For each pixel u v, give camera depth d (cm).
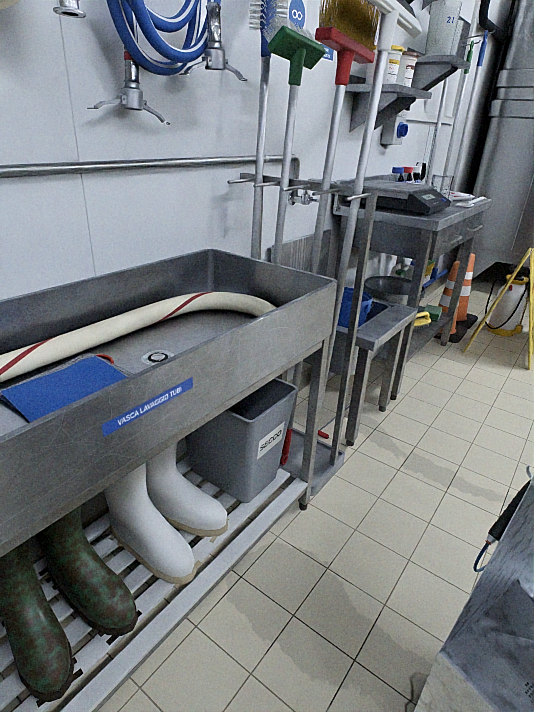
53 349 94.0
